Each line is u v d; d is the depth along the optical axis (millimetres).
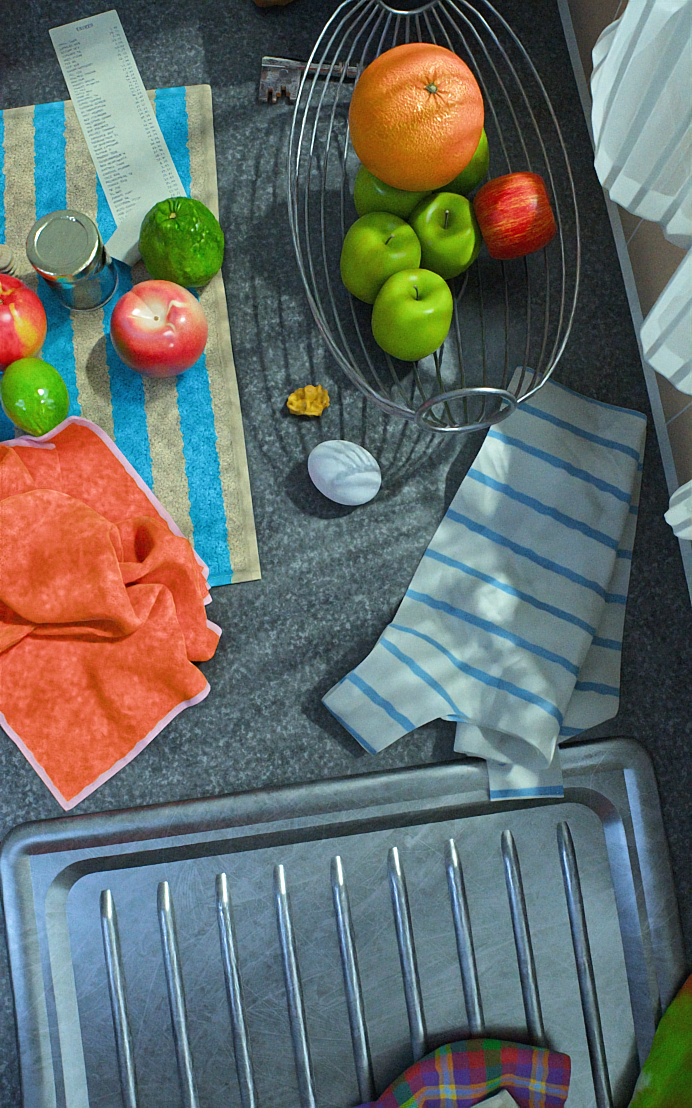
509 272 642
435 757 583
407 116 502
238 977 561
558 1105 533
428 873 577
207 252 587
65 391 588
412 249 576
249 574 597
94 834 565
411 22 678
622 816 577
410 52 503
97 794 575
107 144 649
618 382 629
